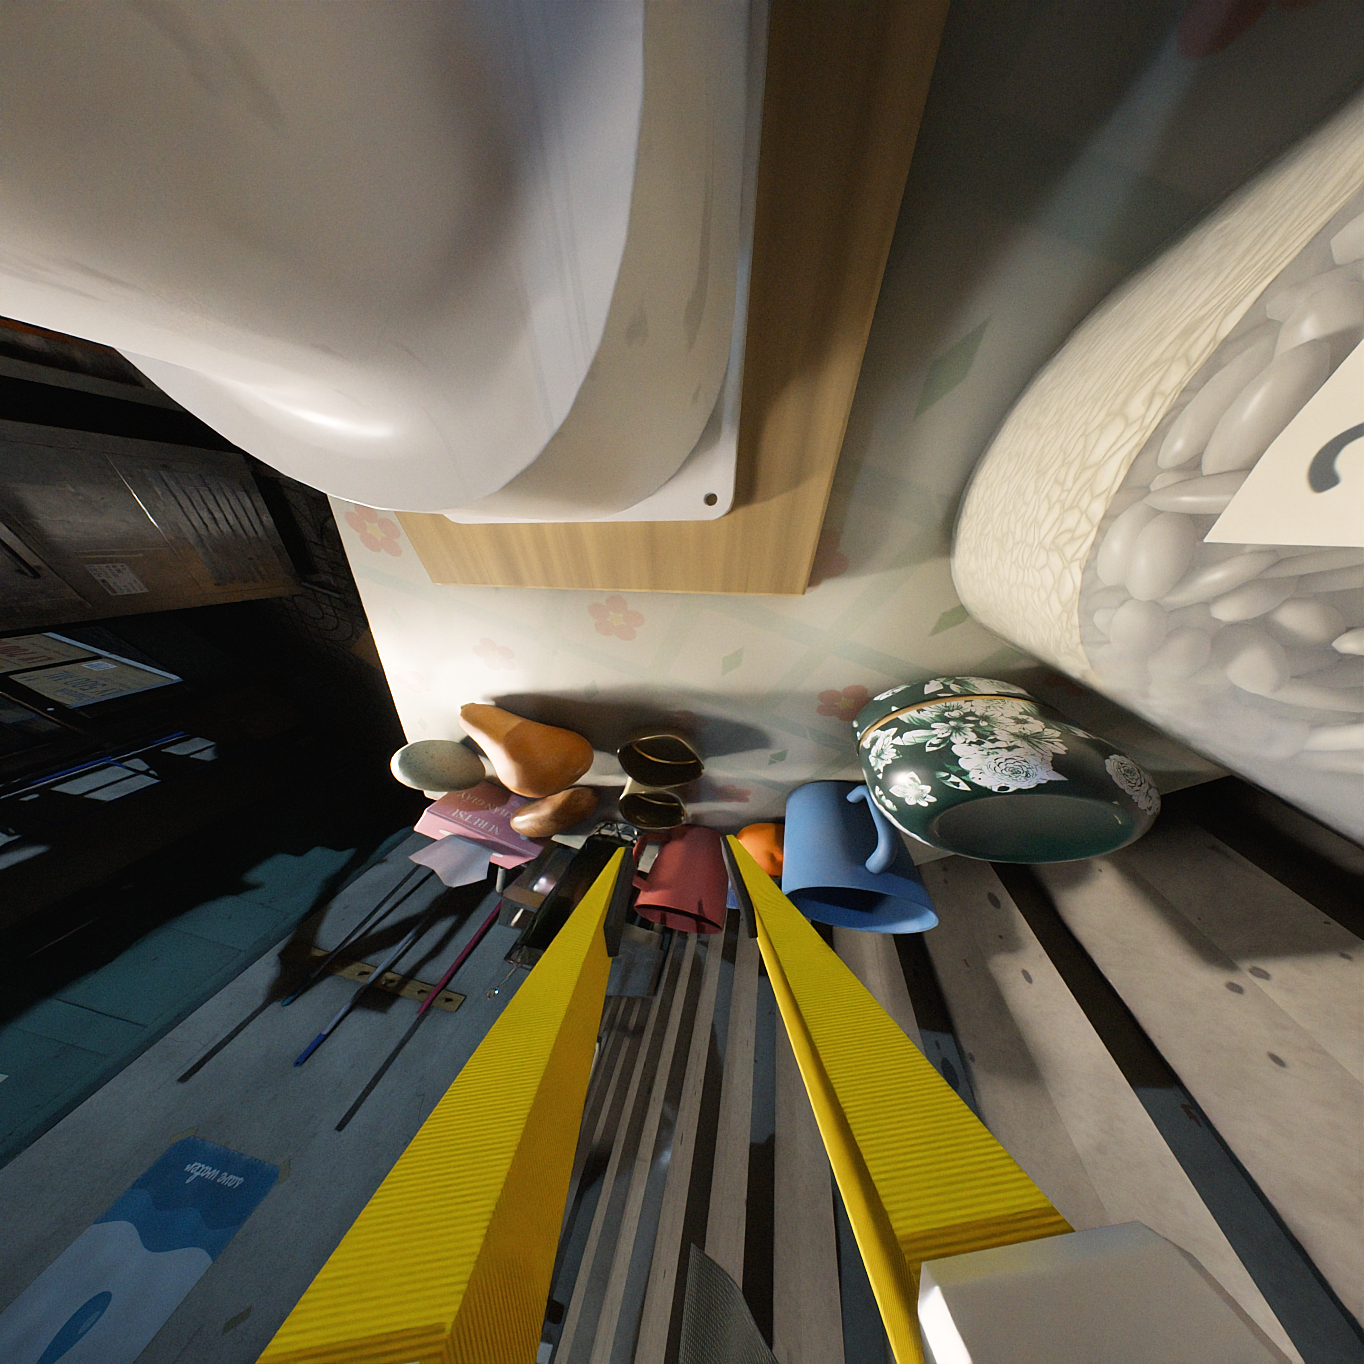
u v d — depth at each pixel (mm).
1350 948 132
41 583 711
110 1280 836
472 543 154
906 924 187
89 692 1651
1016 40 68
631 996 698
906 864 178
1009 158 76
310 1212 978
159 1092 1054
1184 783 176
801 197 76
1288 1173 129
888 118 68
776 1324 234
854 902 212
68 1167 927
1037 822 108
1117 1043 170
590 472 80
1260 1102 140
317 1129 1086
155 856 1495
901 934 299
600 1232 410
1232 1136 141
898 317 94
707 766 259
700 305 67
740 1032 393
